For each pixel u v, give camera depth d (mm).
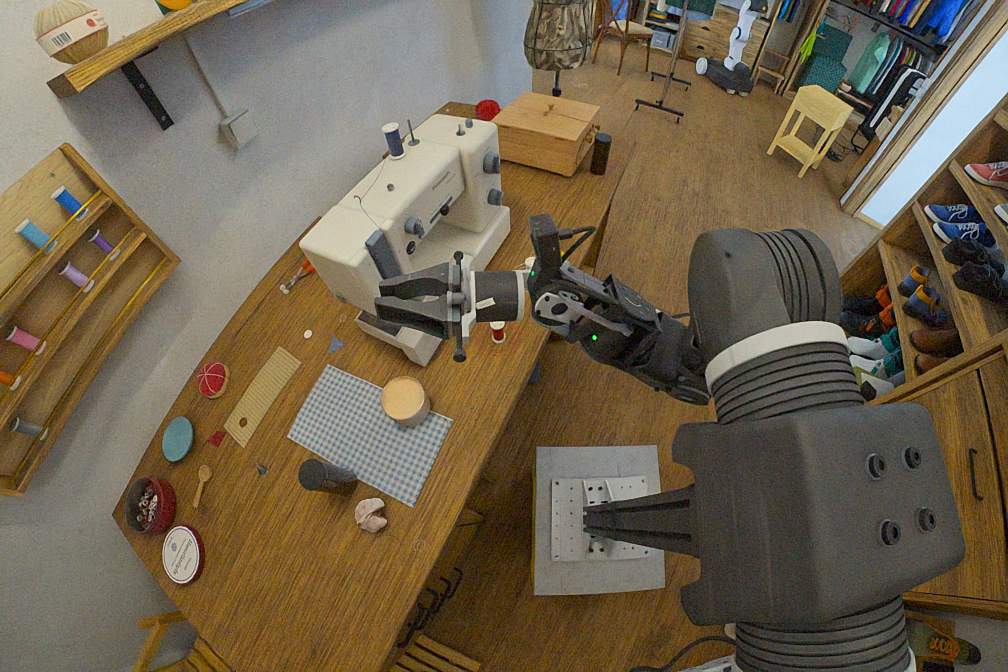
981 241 767
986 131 634
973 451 540
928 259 1116
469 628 997
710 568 176
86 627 390
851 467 110
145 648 471
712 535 181
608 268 1737
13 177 219
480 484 1252
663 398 1410
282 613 433
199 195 536
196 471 541
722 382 201
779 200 2093
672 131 2459
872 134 2269
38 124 224
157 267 467
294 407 620
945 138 1269
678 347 393
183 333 604
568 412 1387
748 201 2058
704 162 2256
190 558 445
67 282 331
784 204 2075
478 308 360
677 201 2012
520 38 1429
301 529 510
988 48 790
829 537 98
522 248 808
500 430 612
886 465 104
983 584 388
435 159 519
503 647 965
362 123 883
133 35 219
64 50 183
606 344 396
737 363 187
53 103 231
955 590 444
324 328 707
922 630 494
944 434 667
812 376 154
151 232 431
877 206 1926
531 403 1406
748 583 137
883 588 84
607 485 781
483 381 652
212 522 496
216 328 692
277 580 461
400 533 519
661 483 1243
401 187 486
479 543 1148
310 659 400
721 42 3058
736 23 2786
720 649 916
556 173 951
